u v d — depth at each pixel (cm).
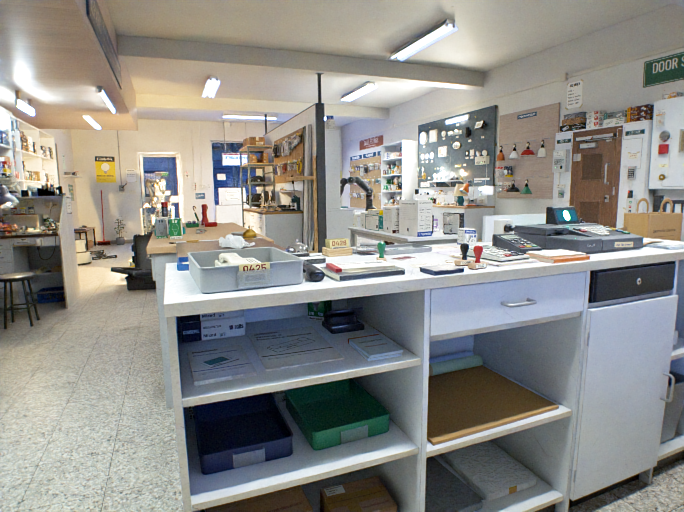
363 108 895.4
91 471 174.7
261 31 465.5
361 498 127.3
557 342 143.2
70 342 331.9
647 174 413.5
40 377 266.9
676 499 151.6
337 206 602.1
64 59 345.1
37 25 272.3
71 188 917.0
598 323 133.8
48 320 391.2
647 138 407.2
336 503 125.3
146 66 582.0
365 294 102.8
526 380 157.4
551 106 528.5
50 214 470.7
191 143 1040.0
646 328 143.4
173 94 753.7
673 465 171.1
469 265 119.5
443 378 162.9
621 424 145.6
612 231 158.2
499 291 119.2
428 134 779.3
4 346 322.5
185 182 1046.8
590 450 141.1
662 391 152.2
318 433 115.8
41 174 618.1
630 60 429.8
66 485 165.6
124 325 375.2
